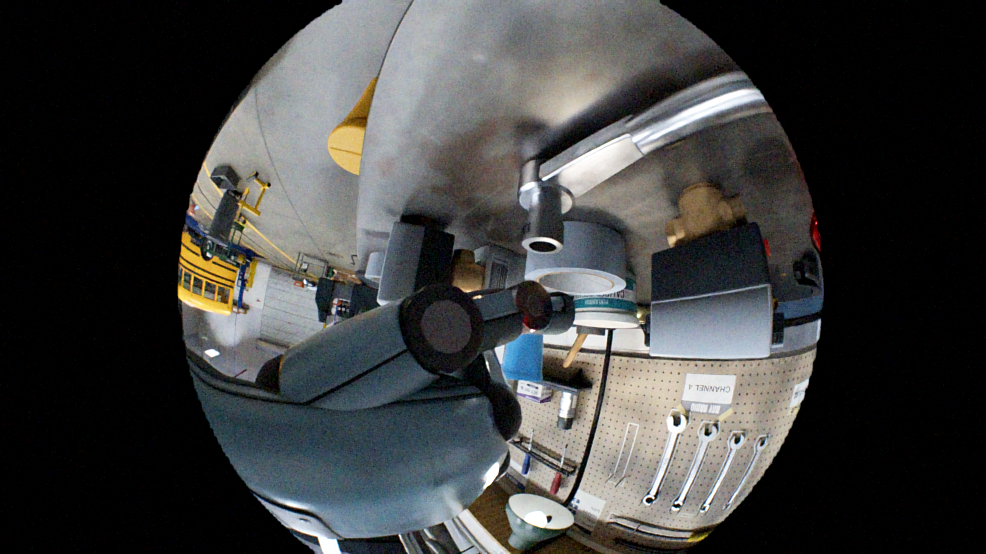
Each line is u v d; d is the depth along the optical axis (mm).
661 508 307
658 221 161
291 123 755
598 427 620
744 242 66
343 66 515
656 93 59
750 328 58
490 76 73
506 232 243
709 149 73
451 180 161
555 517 306
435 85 78
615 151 84
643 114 63
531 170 125
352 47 422
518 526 247
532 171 124
